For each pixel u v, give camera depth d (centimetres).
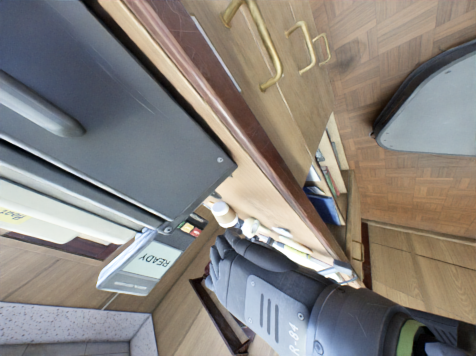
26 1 5.1
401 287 94.5
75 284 126.6
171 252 21.3
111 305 141.5
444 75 36.2
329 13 48.8
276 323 6.9
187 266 199.6
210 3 12.9
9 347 100.4
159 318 154.7
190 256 204.1
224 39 13.7
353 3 45.0
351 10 46.2
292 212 17.9
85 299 129.9
